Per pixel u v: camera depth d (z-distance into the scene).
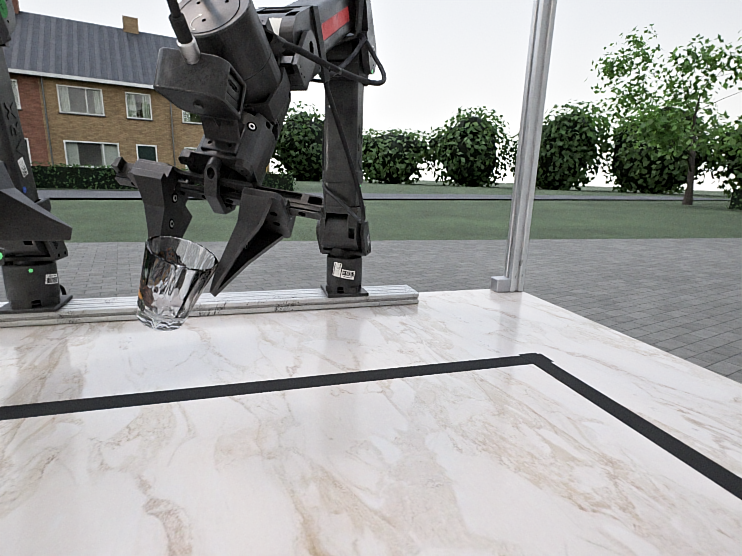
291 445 0.351
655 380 0.489
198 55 0.263
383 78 0.482
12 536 0.256
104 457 0.329
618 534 0.272
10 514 0.272
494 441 0.365
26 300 0.582
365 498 0.296
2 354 0.501
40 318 0.595
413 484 0.311
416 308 0.729
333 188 0.660
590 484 0.317
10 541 0.253
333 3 0.492
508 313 0.718
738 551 0.263
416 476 0.319
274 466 0.325
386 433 0.371
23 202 0.316
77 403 0.402
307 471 0.321
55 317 0.600
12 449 0.334
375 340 0.581
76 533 0.260
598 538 0.269
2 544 0.251
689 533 0.275
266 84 0.347
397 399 0.429
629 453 0.355
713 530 0.278
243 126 0.338
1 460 0.322
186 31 0.248
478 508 0.290
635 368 0.519
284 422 0.383
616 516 0.287
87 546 0.251
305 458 0.335
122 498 0.288
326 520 0.276
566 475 0.326
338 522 0.274
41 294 0.591
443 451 0.349
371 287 0.779
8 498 0.285
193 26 0.303
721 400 0.448
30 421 0.372
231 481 0.308
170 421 0.378
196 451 0.339
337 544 0.258
